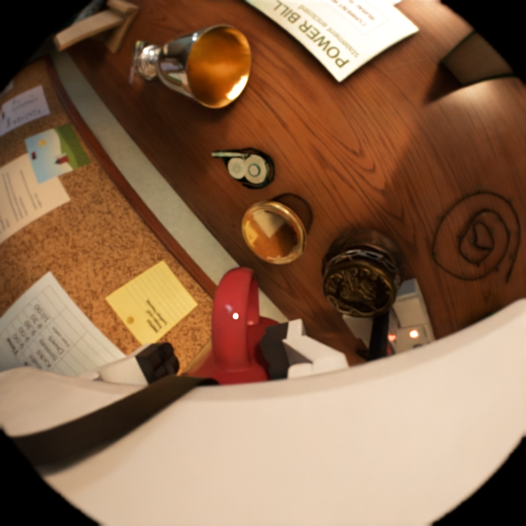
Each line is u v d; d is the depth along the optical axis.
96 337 0.205
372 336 0.232
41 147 0.203
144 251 0.289
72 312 0.195
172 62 0.138
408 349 0.279
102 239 0.251
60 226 0.213
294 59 0.166
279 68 0.179
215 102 0.204
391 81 0.141
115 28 0.176
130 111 0.301
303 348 0.054
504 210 0.142
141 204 0.304
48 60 0.187
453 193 0.171
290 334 0.067
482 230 0.169
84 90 0.289
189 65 0.200
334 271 0.203
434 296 0.247
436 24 0.071
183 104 0.254
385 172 0.199
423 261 0.230
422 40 0.096
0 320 0.120
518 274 0.158
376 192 0.216
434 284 0.238
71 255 0.215
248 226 0.248
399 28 0.094
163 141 0.312
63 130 0.236
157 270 0.292
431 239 0.211
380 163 0.196
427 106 0.138
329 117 0.192
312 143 0.218
